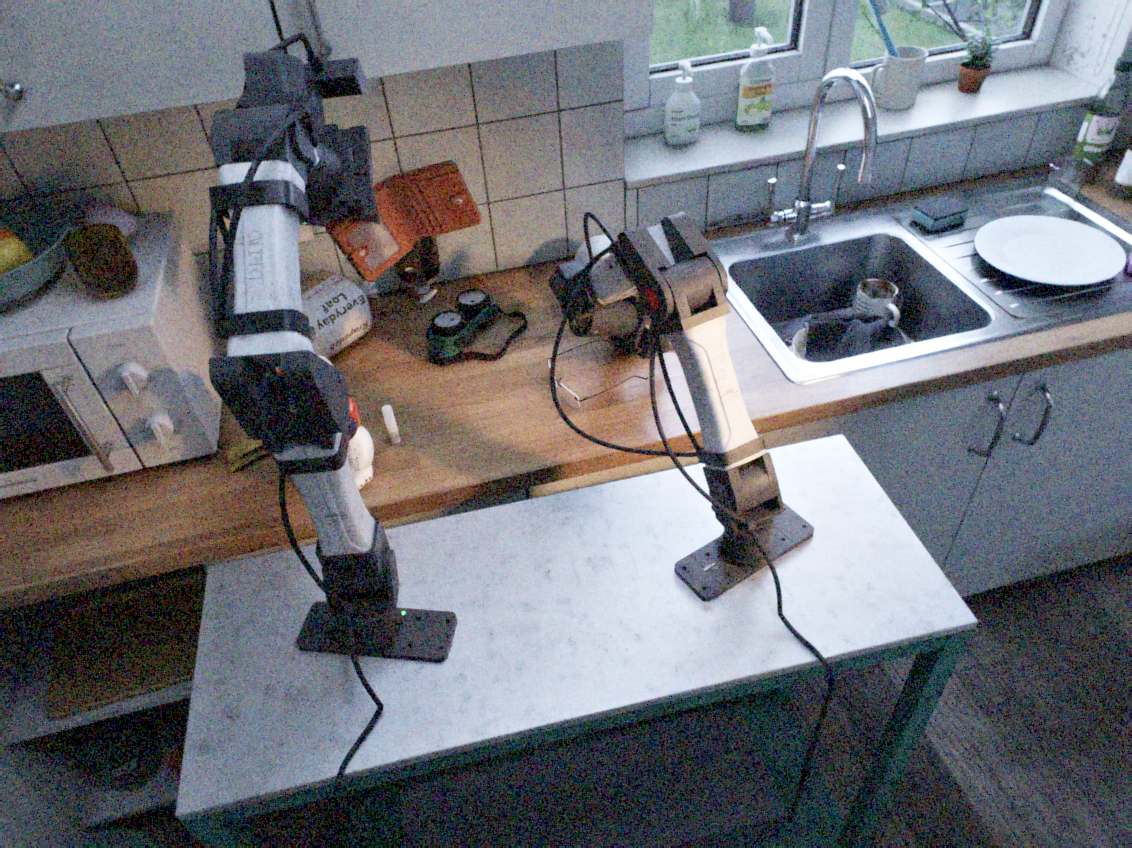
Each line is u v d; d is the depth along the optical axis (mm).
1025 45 1851
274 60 785
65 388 1128
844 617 1017
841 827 1570
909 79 1722
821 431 1389
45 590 1156
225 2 983
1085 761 1768
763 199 1722
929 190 1805
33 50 967
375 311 1598
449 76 1400
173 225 1345
